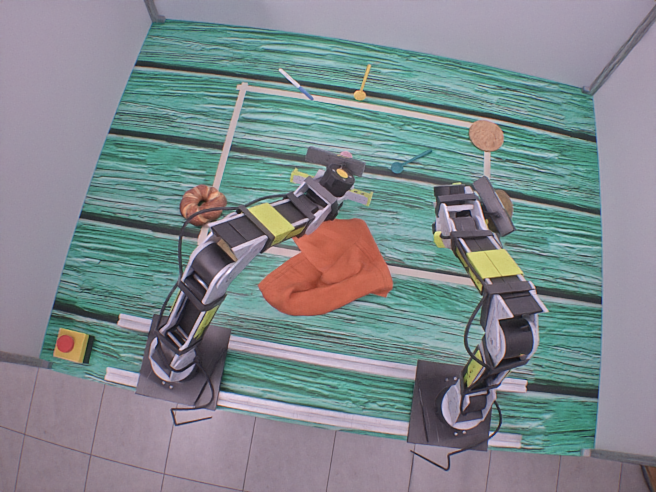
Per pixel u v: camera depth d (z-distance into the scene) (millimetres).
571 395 1085
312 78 1326
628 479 1677
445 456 1704
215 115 1279
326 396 1070
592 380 1097
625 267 1076
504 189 1244
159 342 870
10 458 1621
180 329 912
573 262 1189
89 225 1172
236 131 1266
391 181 1237
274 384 1074
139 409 1715
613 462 1700
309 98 1297
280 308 1117
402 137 1278
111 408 1709
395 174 1244
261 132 1267
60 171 1054
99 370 1065
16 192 899
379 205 1216
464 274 1169
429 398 1027
